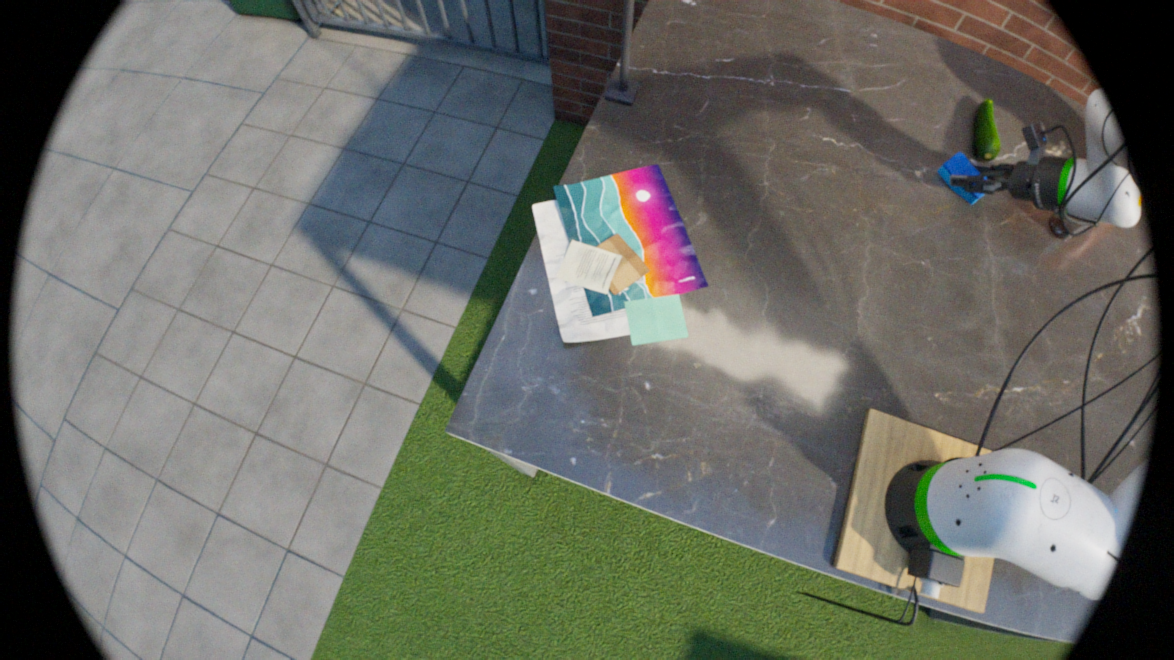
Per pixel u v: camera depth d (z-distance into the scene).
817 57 1.076
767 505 0.756
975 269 0.890
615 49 1.681
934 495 0.635
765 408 0.807
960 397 0.808
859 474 0.754
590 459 0.783
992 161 0.980
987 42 1.178
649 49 1.081
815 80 1.050
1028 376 0.818
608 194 0.948
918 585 0.696
